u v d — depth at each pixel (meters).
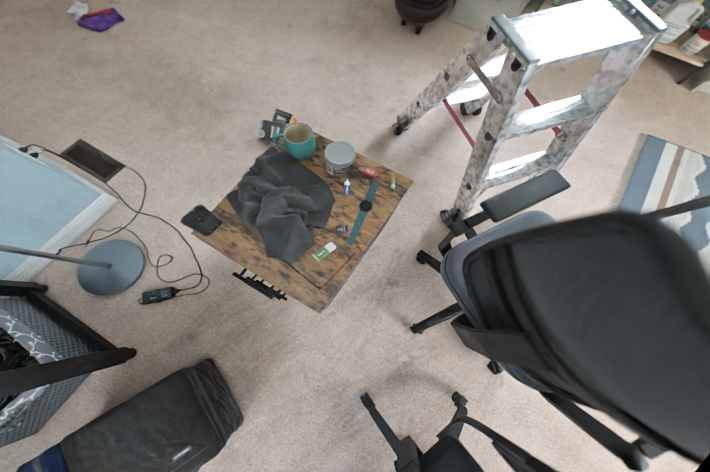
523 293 0.532
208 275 1.257
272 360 1.143
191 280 1.247
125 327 1.174
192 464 0.827
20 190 1.024
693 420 0.302
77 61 1.678
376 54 1.748
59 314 1.112
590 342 0.386
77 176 1.343
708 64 1.561
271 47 1.752
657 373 0.308
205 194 1.394
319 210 0.750
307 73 1.682
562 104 0.962
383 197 0.769
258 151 1.485
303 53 1.739
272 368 1.133
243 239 0.721
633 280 0.292
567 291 0.391
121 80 1.636
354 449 1.045
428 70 1.710
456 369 1.145
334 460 1.032
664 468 1.045
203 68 1.681
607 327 0.344
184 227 1.332
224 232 0.726
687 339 0.258
